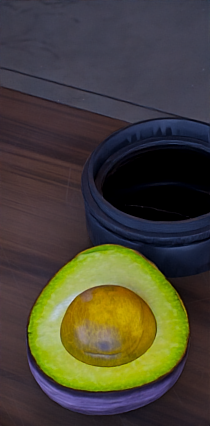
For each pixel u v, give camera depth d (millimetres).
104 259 568
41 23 2062
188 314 585
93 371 521
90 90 1923
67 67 1969
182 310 542
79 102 1903
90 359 522
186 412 544
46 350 531
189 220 583
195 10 2061
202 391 552
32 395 556
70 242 625
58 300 551
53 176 662
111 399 514
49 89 1931
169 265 597
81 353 523
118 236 596
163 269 599
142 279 558
